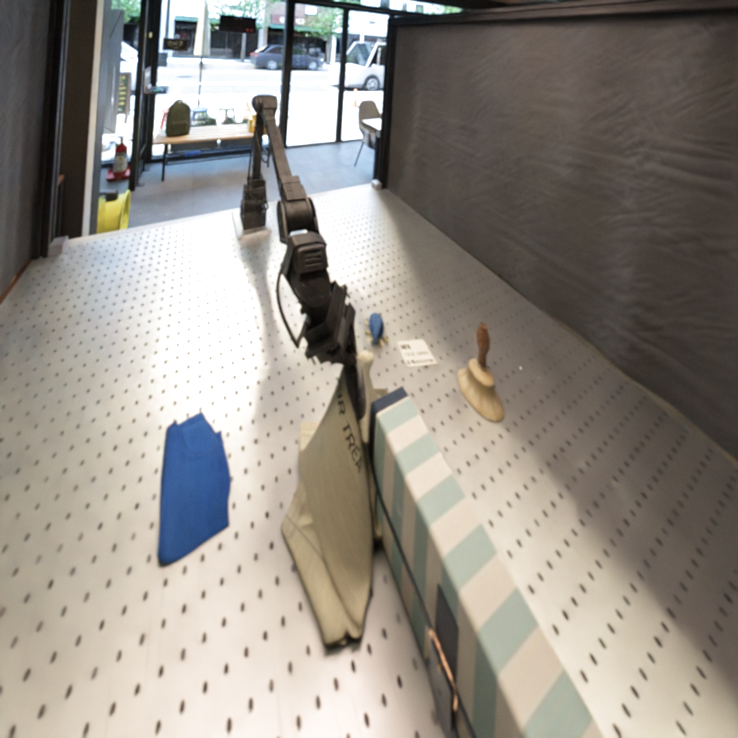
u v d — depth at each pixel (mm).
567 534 389
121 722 267
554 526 395
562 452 469
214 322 646
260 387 531
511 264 813
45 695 276
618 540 386
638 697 293
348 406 387
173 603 324
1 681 281
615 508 414
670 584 356
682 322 535
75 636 303
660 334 557
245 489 410
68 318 634
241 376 546
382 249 914
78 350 573
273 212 1073
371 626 319
